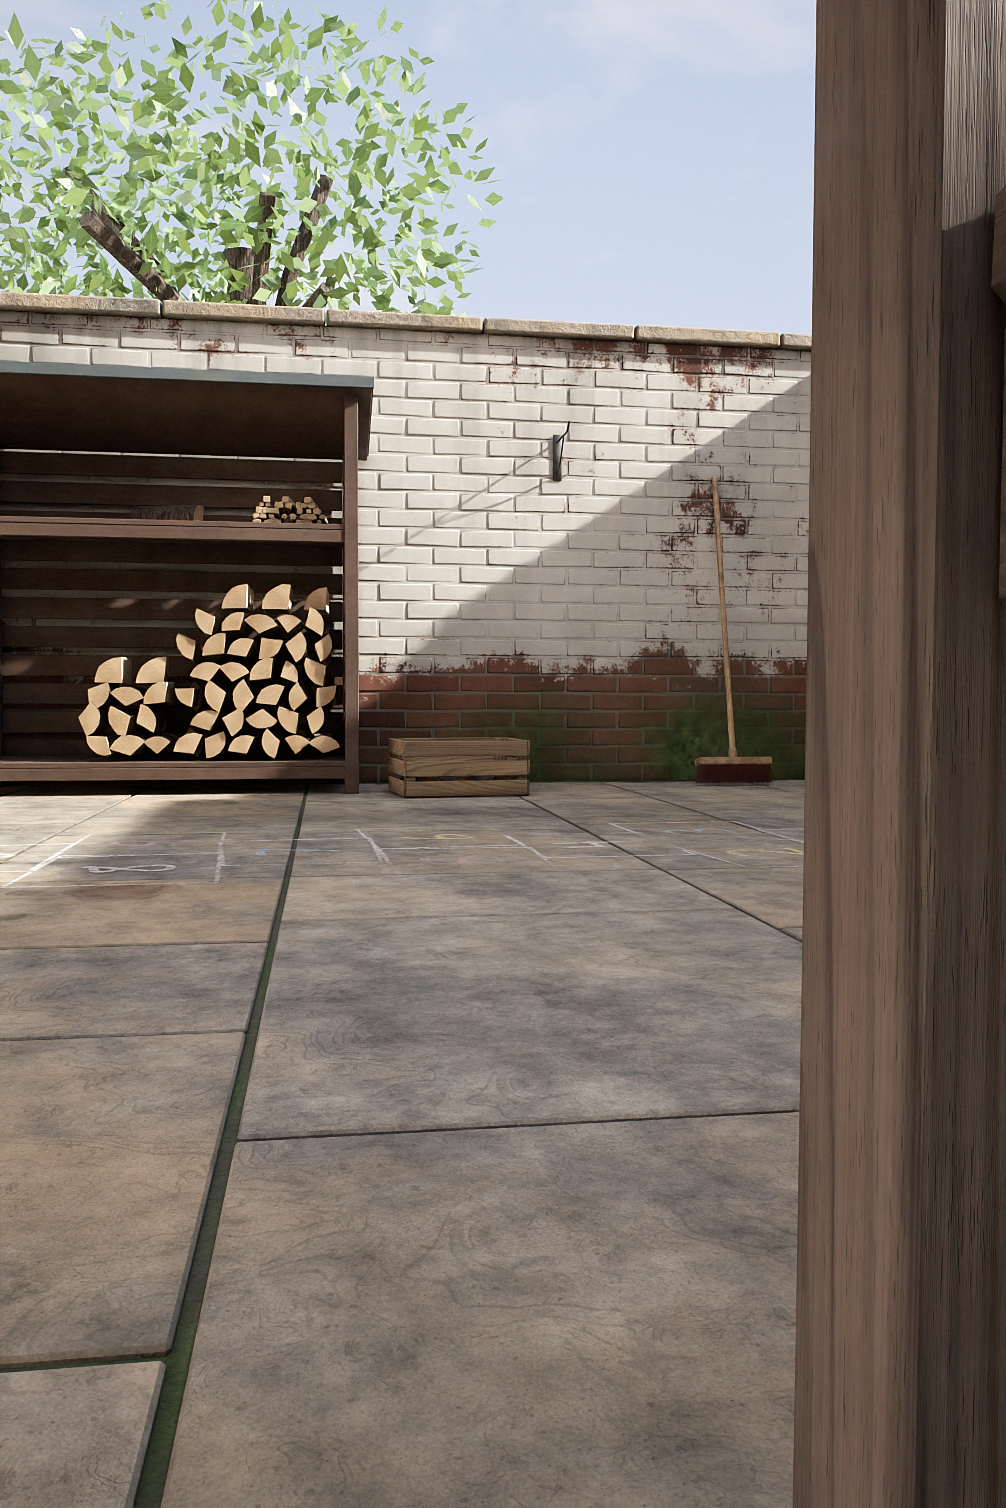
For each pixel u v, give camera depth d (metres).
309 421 4.307
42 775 4.033
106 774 4.065
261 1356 0.607
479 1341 0.622
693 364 4.835
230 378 3.981
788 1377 0.590
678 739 4.902
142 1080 1.043
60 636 4.471
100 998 1.330
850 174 0.229
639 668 4.866
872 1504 0.222
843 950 0.234
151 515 4.246
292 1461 0.524
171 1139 0.904
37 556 4.445
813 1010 0.248
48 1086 1.026
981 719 0.208
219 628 4.329
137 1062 1.094
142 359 4.508
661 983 1.407
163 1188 0.814
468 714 4.767
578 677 4.826
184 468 4.510
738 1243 0.735
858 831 0.227
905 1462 0.215
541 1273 0.696
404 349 4.658
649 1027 1.219
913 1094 0.211
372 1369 0.596
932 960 0.209
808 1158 0.251
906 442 0.208
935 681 0.206
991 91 0.203
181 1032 1.200
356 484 4.141
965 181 0.203
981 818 0.209
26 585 4.443
